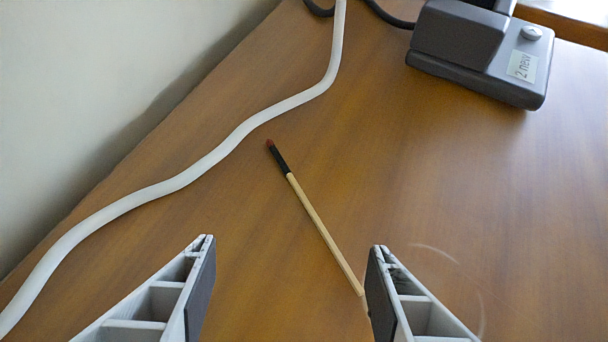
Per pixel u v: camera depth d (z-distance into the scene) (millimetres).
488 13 238
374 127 228
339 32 241
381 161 211
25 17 145
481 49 236
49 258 151
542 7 361
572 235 191
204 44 273
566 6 369
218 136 211
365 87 253
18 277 151
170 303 105
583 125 249
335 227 181
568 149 233
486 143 229
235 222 177
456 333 97
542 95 240
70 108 181
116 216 170
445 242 181
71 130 187
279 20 298
